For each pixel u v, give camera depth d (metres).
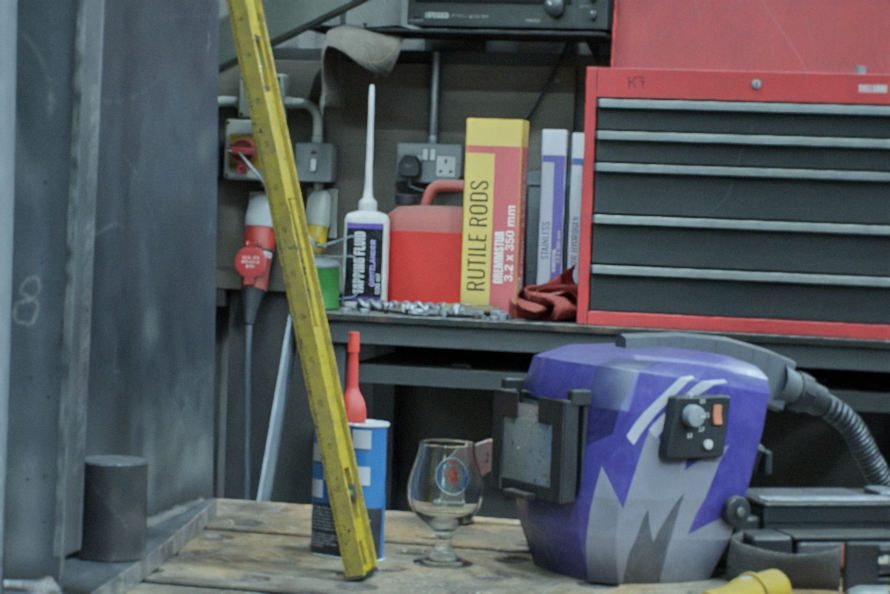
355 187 4.883
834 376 4.560
